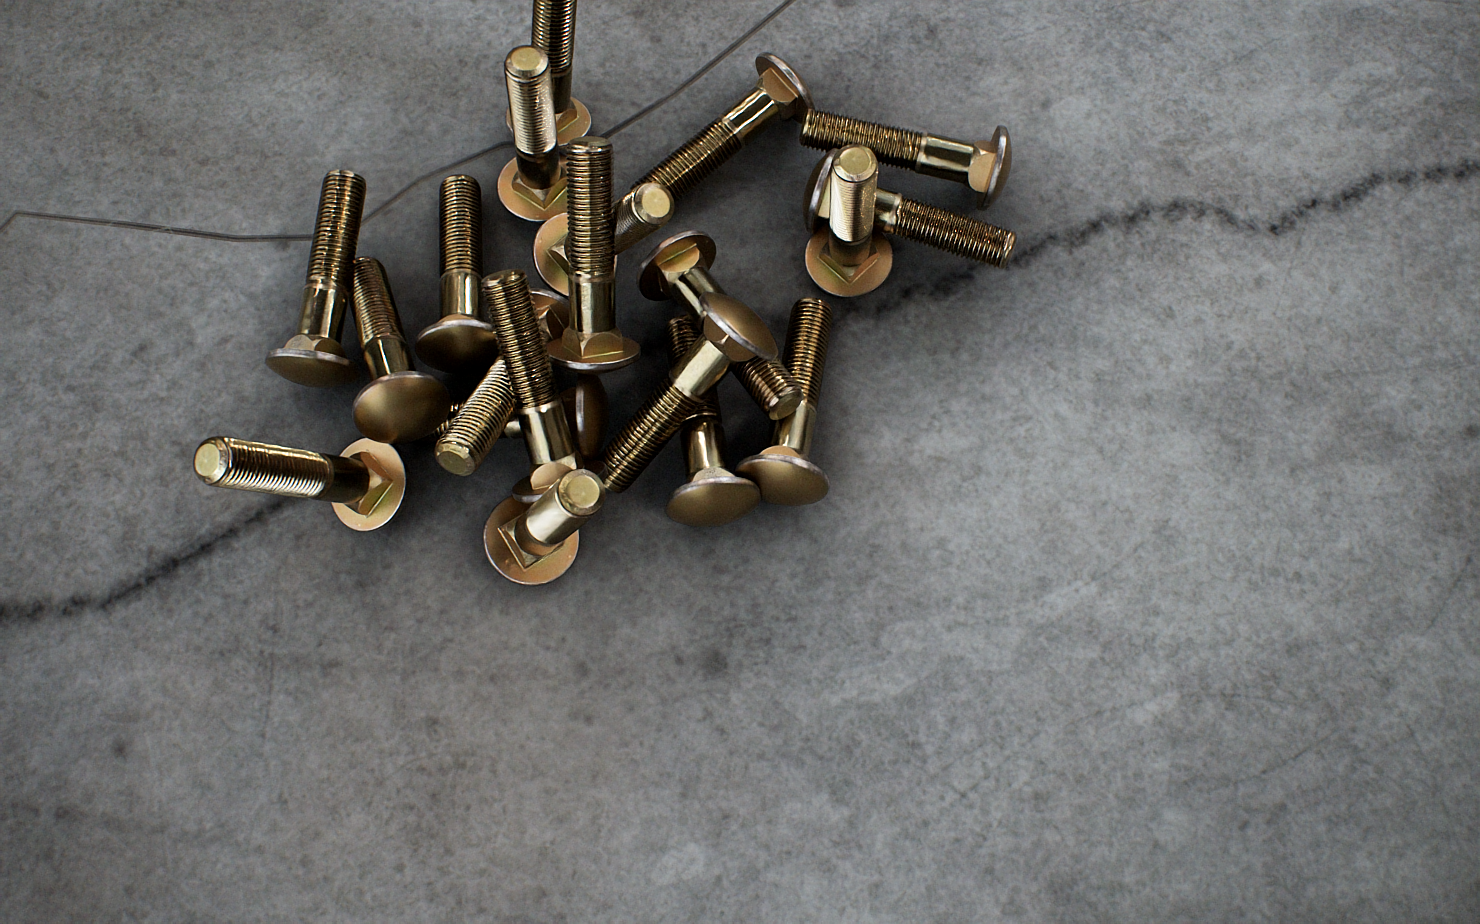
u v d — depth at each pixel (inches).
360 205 14.56
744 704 13.48
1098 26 16.52
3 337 14.65
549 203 15.12
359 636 13.61
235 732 13.24
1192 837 13.15
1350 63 16.43
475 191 15.06
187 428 14.34
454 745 13.25
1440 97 16.30
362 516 13.84
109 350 14.63
